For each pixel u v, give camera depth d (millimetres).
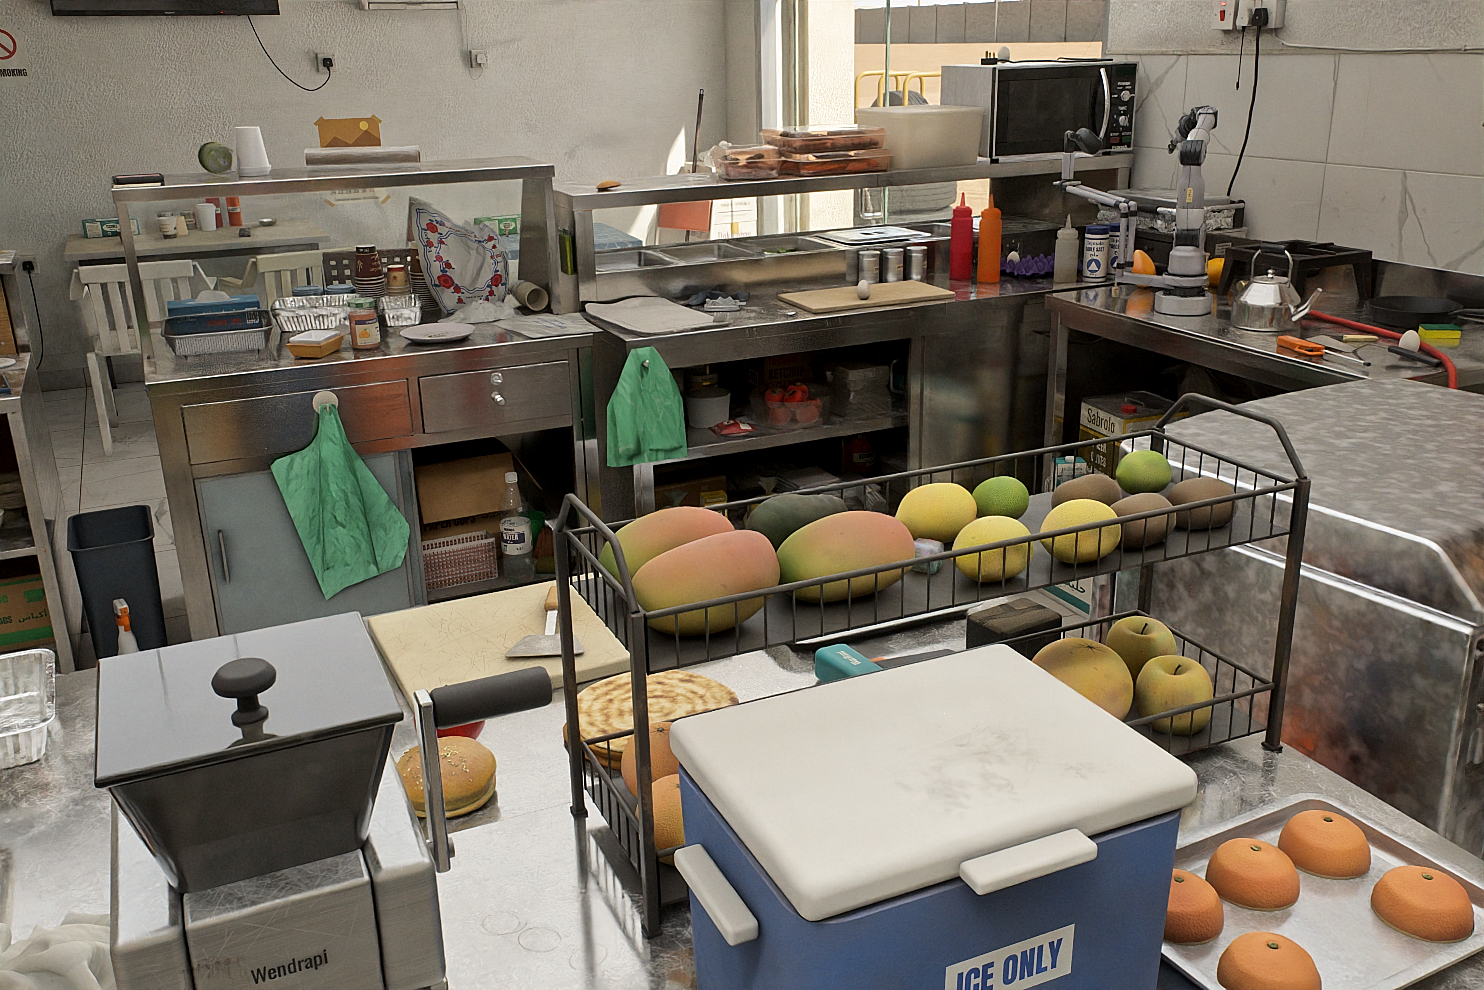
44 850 1295
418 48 6805
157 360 3412
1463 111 3439
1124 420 3848
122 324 5393
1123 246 3707
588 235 3824
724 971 950
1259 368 3259
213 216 6411
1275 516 1878
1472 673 1703
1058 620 1606
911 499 1250
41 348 6495
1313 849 1151
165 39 6335
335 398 3380
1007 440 4166
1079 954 896
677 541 1136
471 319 3775
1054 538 1160
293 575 3485
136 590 3464
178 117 6450
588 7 7096
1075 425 4262
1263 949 1009
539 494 4422
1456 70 3440
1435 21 3474
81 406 6275
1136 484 1361
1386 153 3661
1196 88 4258
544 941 1096
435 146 6976
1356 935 1077
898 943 821
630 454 3582
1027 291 4033
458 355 3476
